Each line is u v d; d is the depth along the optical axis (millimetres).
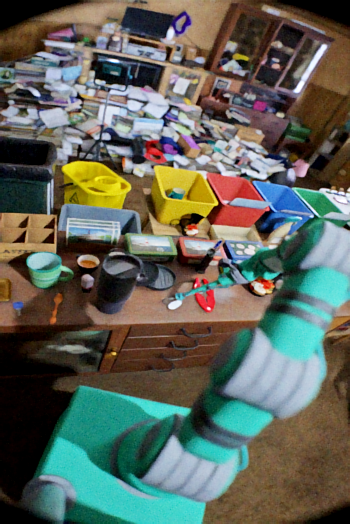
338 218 1812
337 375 1803
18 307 778
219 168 3183
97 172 2210
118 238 1007
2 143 1445
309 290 345
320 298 341
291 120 4307
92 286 867
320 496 1207
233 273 802
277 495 1184
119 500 442
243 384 307
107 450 503
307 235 375
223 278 826
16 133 2622
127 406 575
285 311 342
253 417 315
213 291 1014
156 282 982
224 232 1683
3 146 1460
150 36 3090
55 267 862
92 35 2968
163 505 452
